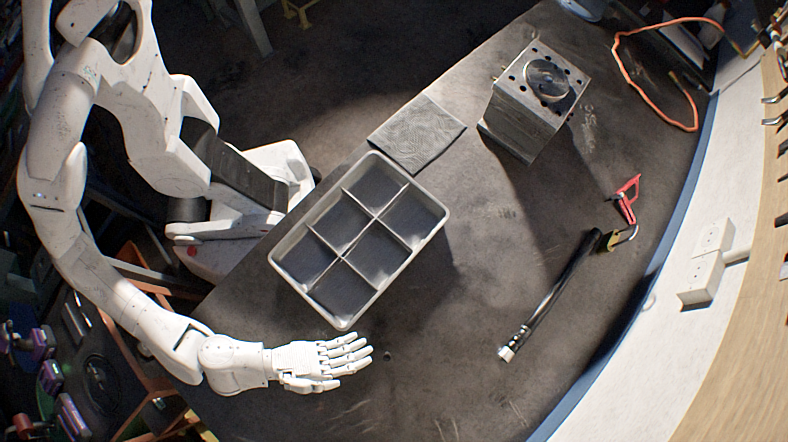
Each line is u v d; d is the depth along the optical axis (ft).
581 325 2.217
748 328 0.812
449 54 6.211
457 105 2.670
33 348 1.750
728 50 2.806
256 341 2.172
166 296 4.346
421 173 2.506
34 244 2.613
